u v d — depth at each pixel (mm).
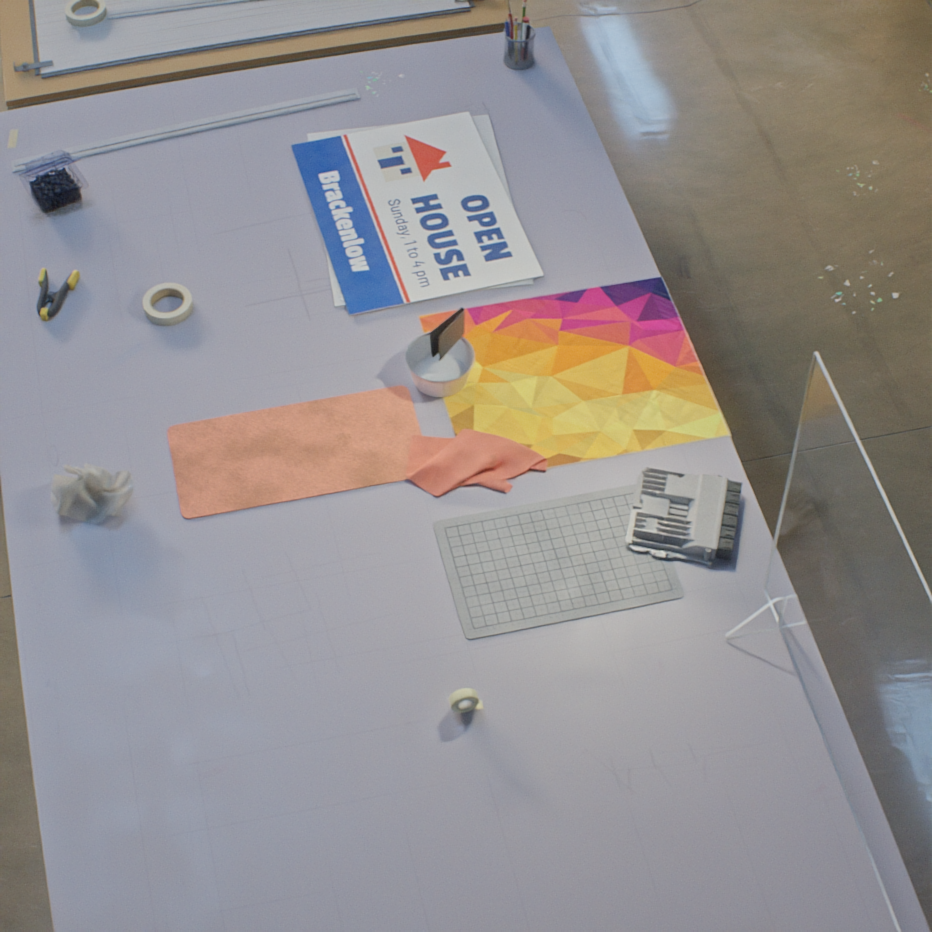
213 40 4808
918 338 5381
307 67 4741
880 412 5195
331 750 3461
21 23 4880
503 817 3373
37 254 4300
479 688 3551
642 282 4245
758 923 3233
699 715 3513
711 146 5911
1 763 4452
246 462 3898
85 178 4469
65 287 4201
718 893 3272
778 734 3486
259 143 4549
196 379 4049
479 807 3386
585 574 3720
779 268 5558
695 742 3475
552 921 3238
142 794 3394
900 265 5575
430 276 4242
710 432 3961
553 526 3797
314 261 4283
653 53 6217
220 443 3931
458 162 4492
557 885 3284
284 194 4429
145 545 3761
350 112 4624
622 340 4129
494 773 3432
